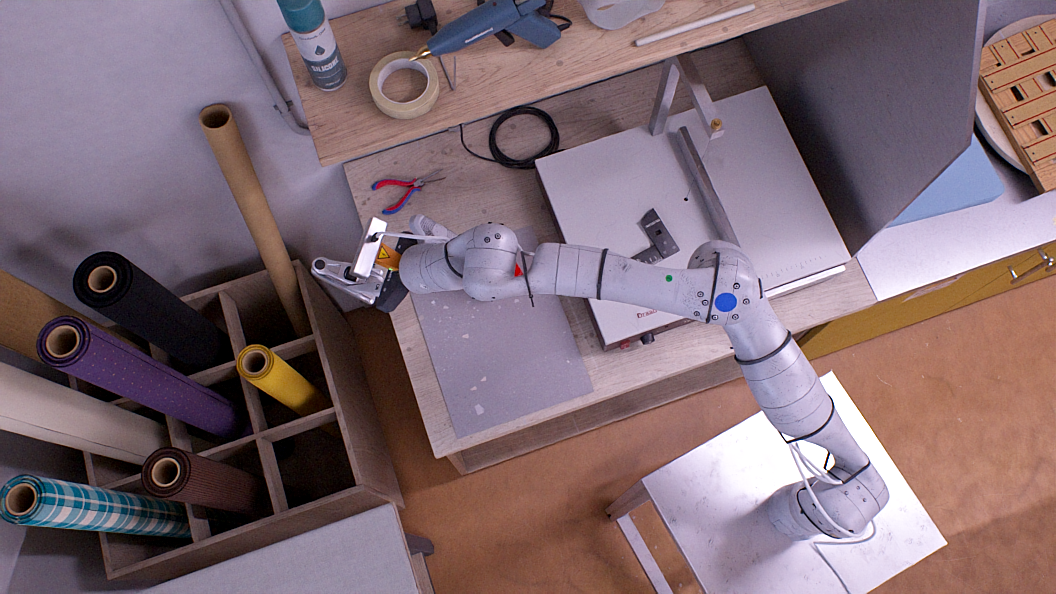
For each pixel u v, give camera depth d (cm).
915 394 256.1
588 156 172.2
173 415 176.0
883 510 158.6
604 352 169.0
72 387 197.2
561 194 169.9
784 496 148.8
